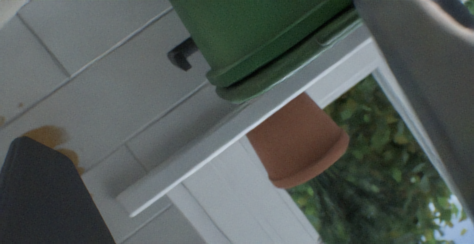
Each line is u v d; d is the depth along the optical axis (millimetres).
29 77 411
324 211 577
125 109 429
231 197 688
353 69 723
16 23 406
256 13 255
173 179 439
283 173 541
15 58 408
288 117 523
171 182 439
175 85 435
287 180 539
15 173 85
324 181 583
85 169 427
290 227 728
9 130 413
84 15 415
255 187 712
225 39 265
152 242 445
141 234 442
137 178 437
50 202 89
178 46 407
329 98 731
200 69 438
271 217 721
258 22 255
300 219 741
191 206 571
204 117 443
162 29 428
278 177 550
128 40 424
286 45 251
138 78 428
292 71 253
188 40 408
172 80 434
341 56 457
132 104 430
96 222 95
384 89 779
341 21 246
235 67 261
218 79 281
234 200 689
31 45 409
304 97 540
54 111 418
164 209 444
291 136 524
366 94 3315
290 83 451
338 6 252
